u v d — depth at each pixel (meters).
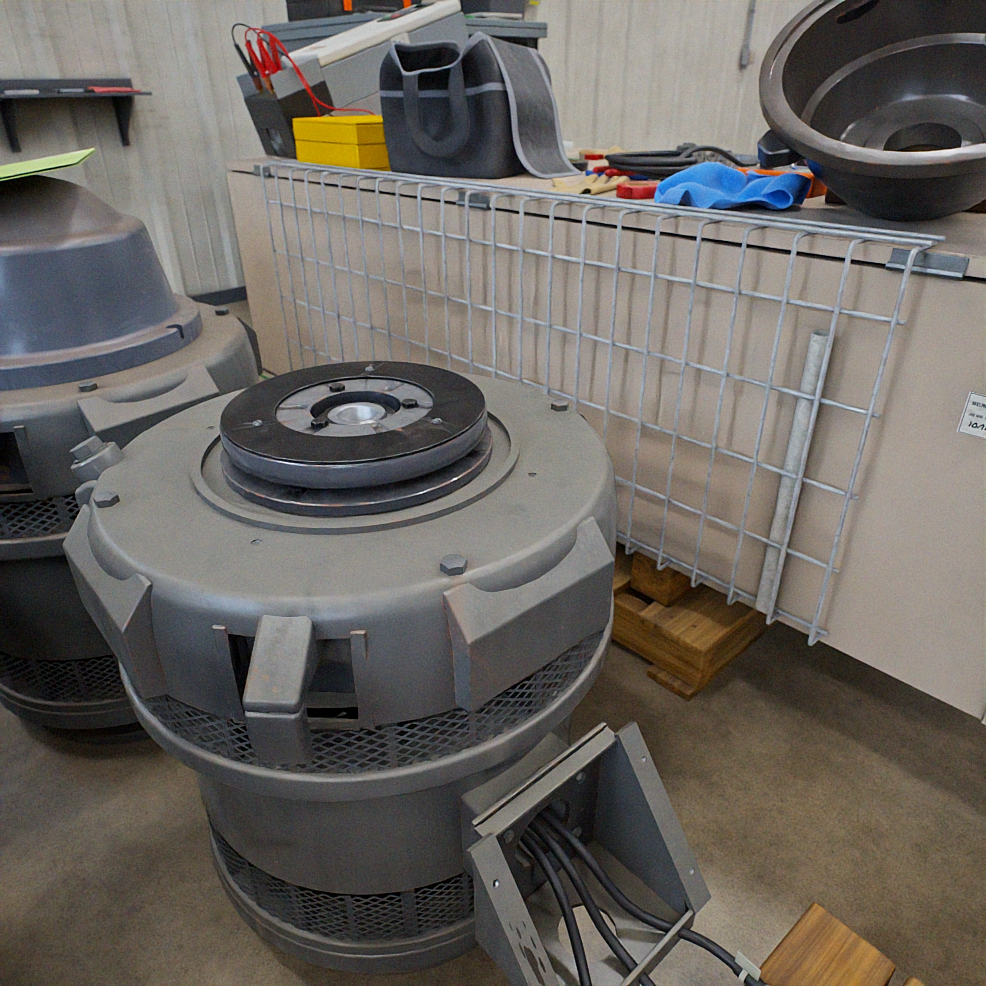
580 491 0.694
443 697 0.605
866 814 1.086
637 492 1.264
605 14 4.701
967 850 1.033
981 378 0.825
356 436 0.682
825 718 1.249
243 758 0.644
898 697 1.290
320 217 1.687
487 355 1.427
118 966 0.910
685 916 0.742
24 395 0.902
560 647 0.653
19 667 1.103
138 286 1.011
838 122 1.045
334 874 0.751
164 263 3.415
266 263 1.951
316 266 1.694
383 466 0.646
